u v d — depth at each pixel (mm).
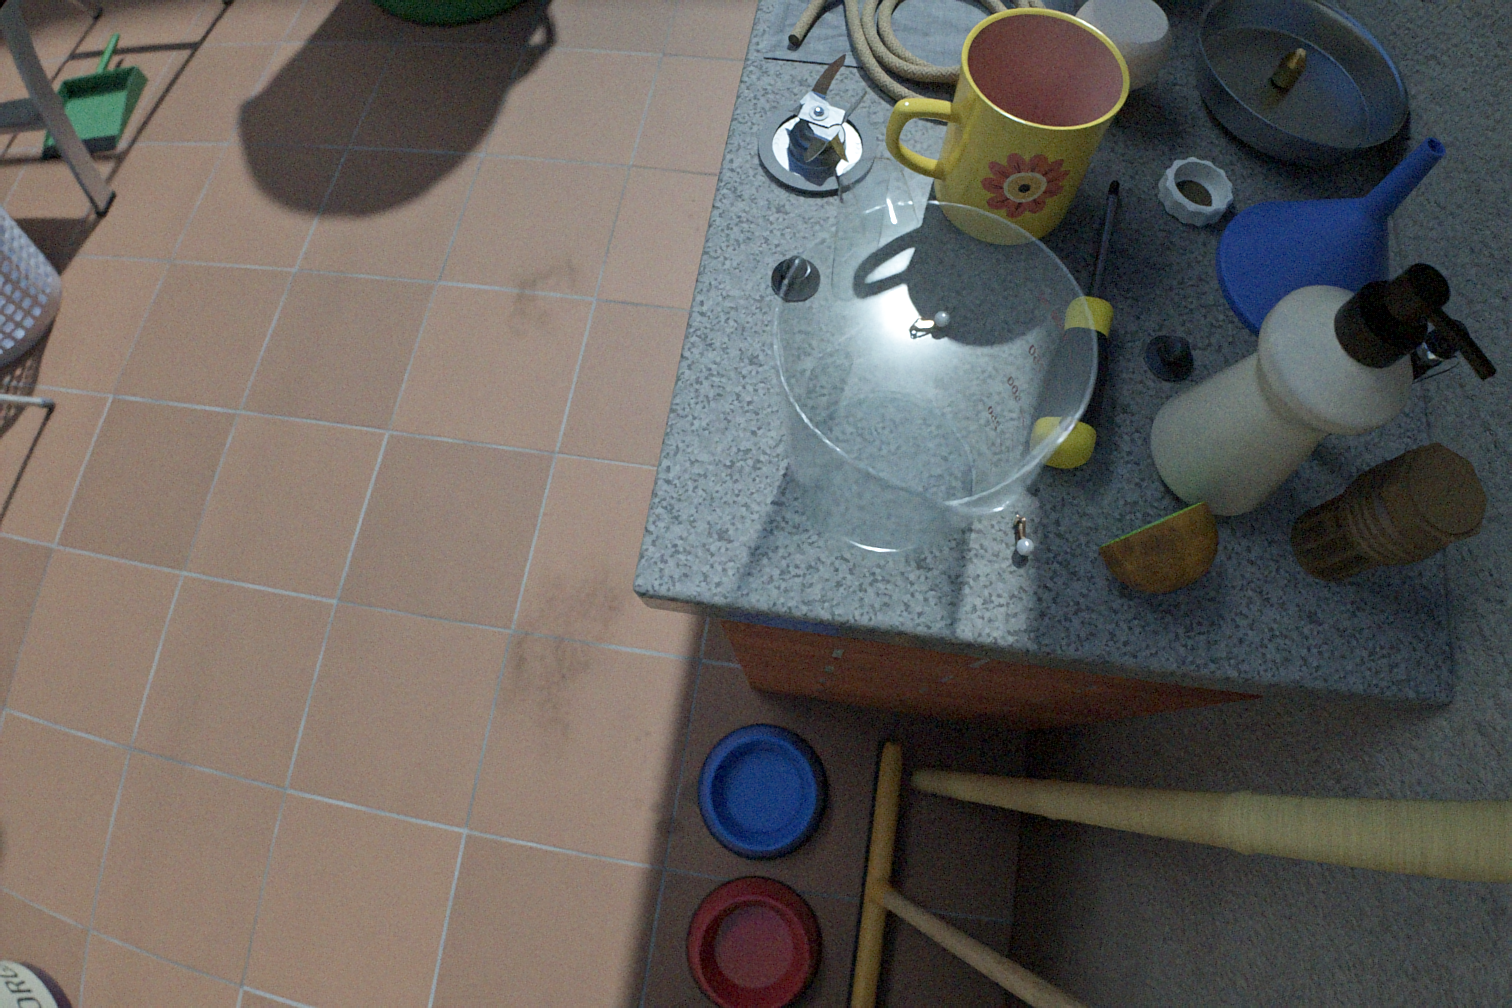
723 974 1044
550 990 1048
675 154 1479
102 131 1560
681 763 1141
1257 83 490
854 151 487
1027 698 750
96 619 1221
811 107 462
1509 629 349
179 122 1558
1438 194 430
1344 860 315
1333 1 535
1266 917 512
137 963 1052
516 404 1323
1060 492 417
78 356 1381
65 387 1361
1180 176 477
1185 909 625
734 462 426
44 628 1217
